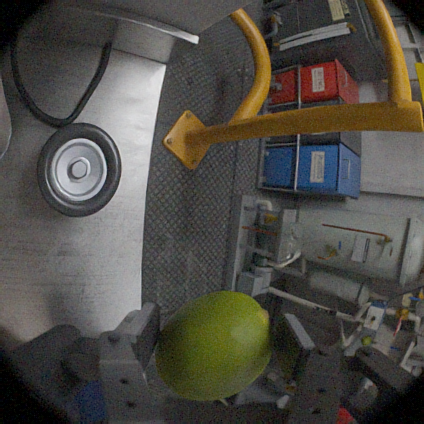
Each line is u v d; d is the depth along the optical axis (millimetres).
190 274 1328
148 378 1188
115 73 175
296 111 688
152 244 1168
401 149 1238
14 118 125
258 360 93
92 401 115
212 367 86
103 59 159
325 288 1324
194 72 1205
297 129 698
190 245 1311
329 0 994
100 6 110
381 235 891
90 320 181
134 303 209
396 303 1185
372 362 58
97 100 170
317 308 1213
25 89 119
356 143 1309
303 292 1808
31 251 146
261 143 1545
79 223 173
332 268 1634
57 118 146
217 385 85
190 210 1290
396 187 1278
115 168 146
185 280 1311
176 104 1167
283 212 1209
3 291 126
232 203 1472
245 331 95
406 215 1211
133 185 201
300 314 1801
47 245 156
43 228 153
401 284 880
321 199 1753
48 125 146
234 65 1375
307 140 1316
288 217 1276
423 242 813
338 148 1156
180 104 1181
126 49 170
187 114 1163
